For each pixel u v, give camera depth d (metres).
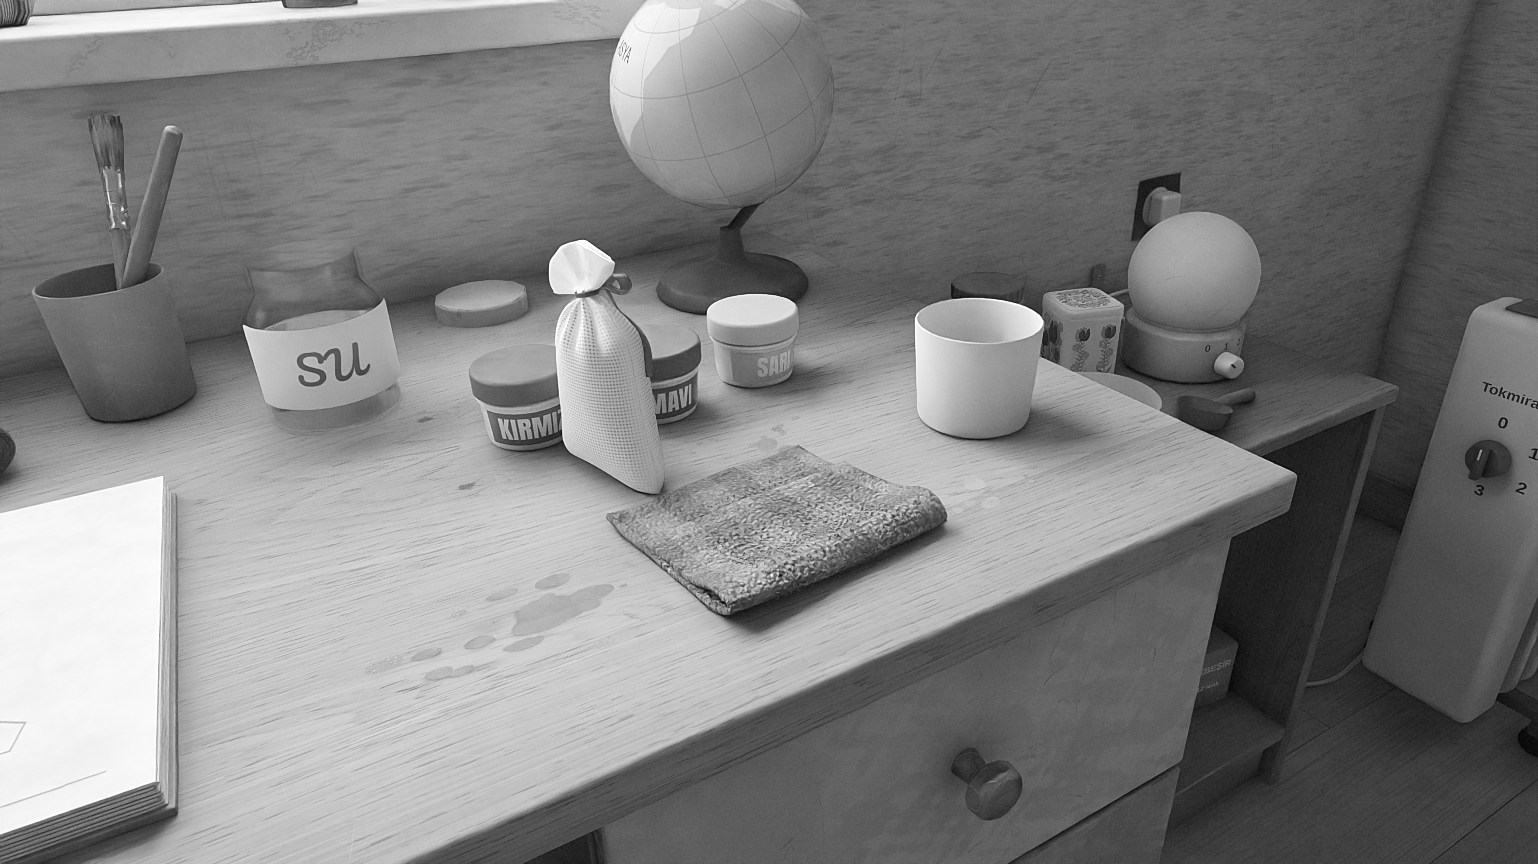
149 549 0.470
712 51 0.666
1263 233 1.403
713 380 0.661
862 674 0.408
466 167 0.813
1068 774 0.575
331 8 0.757
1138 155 1.211
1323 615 1.142
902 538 0.475
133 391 0.623
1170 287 0.986
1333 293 1.557
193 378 0.663
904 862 0.522
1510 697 1.293
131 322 0.607
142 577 0.449
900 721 0.471
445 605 0.450
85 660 0.399
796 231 1.001
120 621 0.421
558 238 0.877
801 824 0.463
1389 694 1.401
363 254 0.799
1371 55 1.370
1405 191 1.548
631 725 0.379
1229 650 1.220
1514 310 1.068
